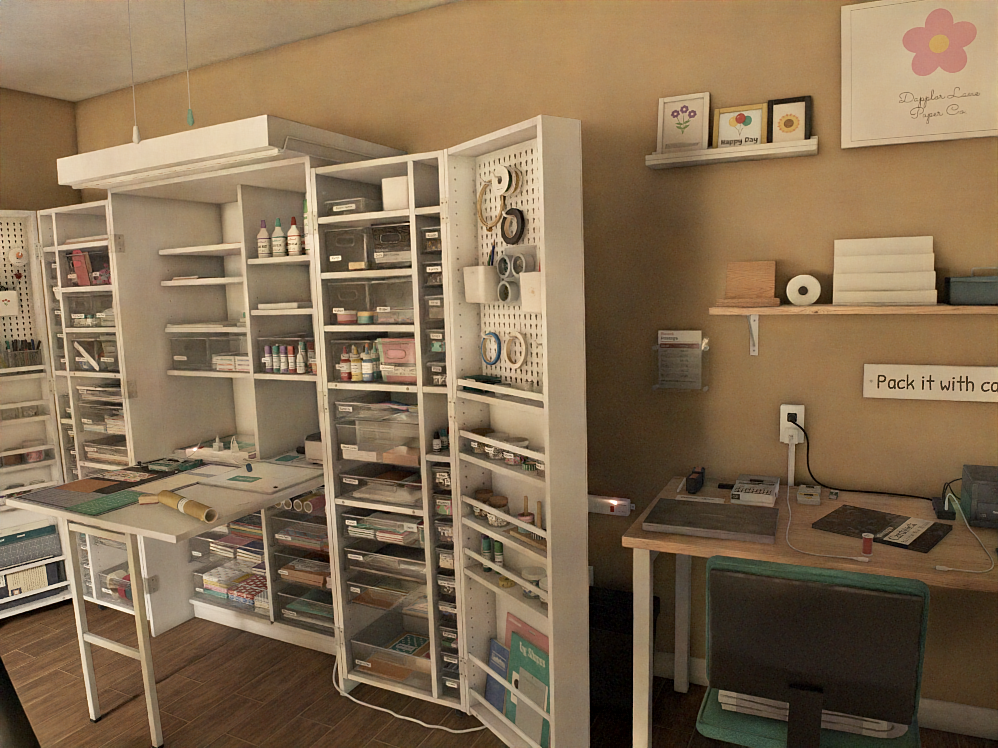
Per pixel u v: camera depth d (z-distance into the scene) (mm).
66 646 2787
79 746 2141
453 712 2310
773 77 2086
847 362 2097
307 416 2956
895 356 2036
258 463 2619
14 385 2947
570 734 1822
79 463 2952
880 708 1271
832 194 2057
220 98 3081
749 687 1379
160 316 2865
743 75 2124
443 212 2002
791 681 1337
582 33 2328
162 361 2880
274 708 2351
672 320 2318
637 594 1841
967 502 1798
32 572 2975
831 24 1997
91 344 2989
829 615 1276
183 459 2711
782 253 2141
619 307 2393
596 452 2497
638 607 1845
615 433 2456
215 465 2642
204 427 3084
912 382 2008
